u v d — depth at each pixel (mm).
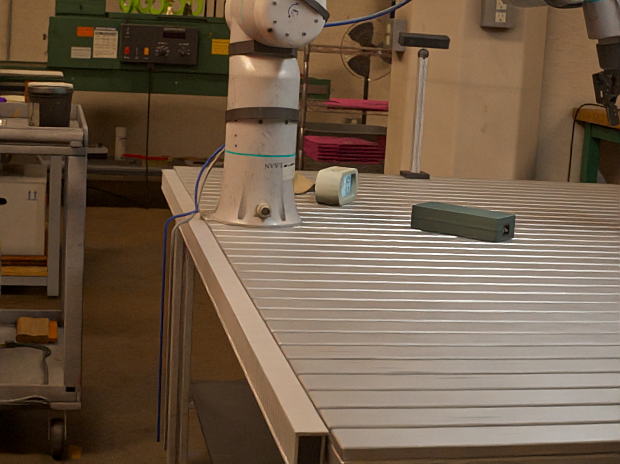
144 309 4472
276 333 1308
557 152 3942
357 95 8208
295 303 1456
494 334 1362
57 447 2850
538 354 1284
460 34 3642
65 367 2832
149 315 4386
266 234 1924
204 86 6730
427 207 2051
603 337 1376
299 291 1524
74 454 2928
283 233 1944
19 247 4614
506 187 2758
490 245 1955
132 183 7859
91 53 6537
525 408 1090
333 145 5378
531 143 3852
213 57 6690
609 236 2135
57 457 2882
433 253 1850
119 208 6798
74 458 2901
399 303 1491
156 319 4335
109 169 6728
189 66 6671
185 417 2816
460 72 3661
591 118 3782
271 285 1549
